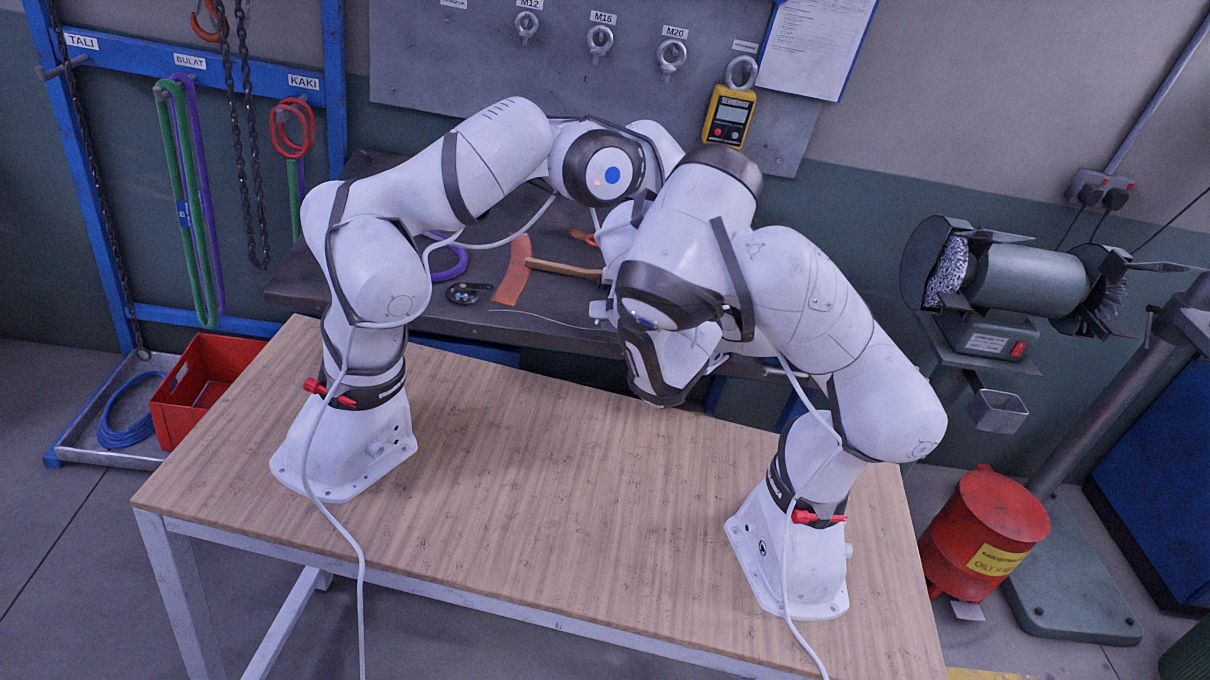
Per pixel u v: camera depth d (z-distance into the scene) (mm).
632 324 980
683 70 1743
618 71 1745
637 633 985
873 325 846
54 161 1919
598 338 1455
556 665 1806
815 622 1037
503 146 932
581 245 1721
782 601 1009
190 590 1128
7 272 2135
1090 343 2303
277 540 984
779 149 1868
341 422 1036
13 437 2016
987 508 1983
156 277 2146
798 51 1701
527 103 953
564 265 1596
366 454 1071
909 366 895
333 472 1033
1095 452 2615
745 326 786
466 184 927
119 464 1956
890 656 1017
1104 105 1827
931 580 2145
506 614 1010
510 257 1623
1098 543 2505
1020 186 1965
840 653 1006
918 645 1040
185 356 2061
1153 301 2202
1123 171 1938
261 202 1778
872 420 868
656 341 1003
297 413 1155
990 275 1618
